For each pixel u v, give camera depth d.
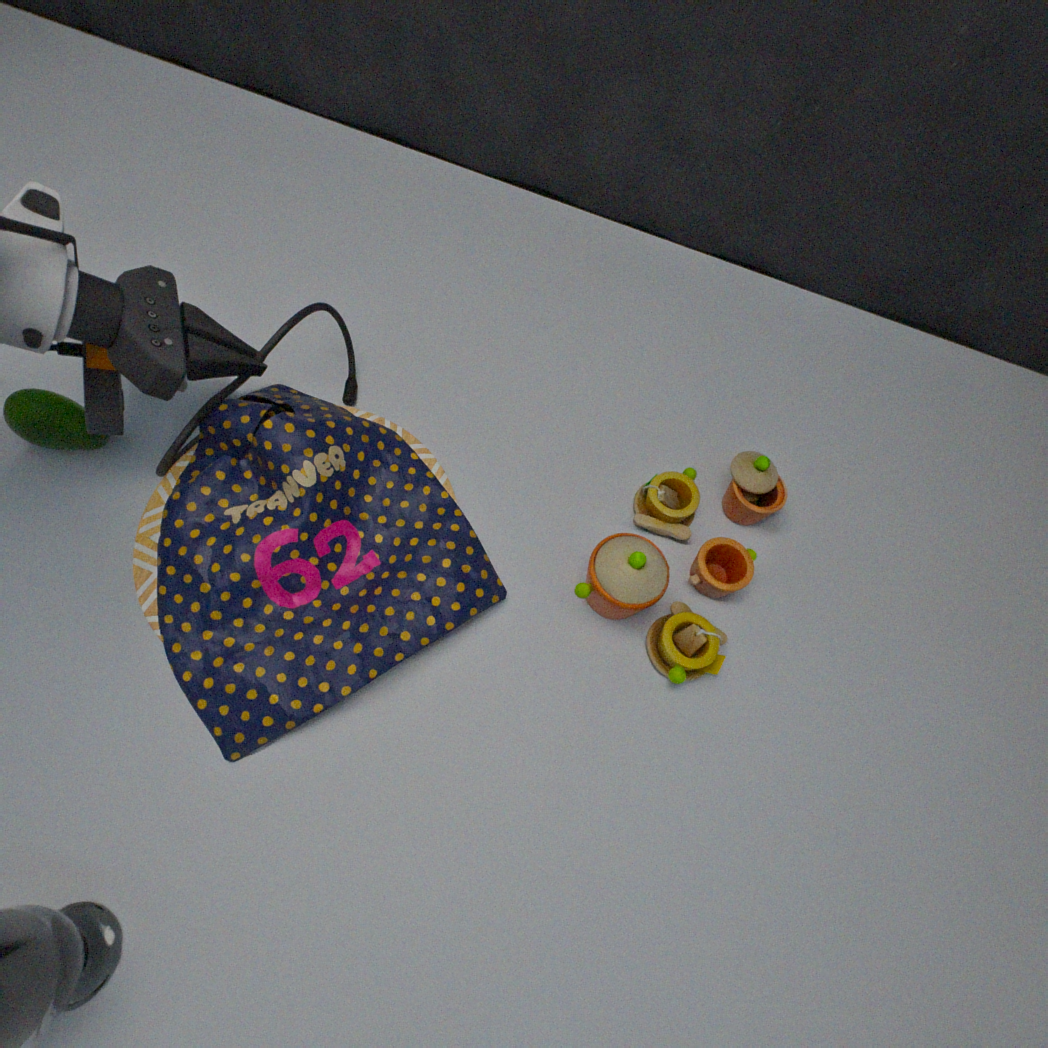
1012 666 0.578
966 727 0.549
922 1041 0.445
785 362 0.722
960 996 0.459
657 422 0.669
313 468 0.510
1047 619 0.603
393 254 0.747
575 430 0.655
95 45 0.880
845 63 0.578
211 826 0.468
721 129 0.665
